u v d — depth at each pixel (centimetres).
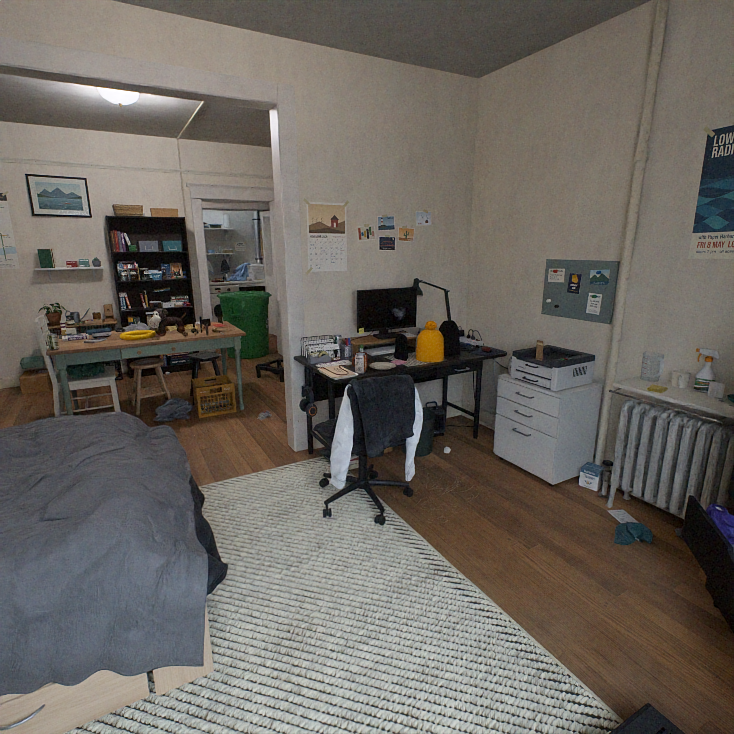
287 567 220.2
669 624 186.4
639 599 199.3
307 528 251.2
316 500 278.8
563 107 291.0
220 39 261.6
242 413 422.2
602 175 274.5
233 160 570.1
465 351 332.7
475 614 192.6
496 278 359.3
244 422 400.7
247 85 272.3
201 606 148.3
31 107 414.4
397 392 239.2
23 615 130.1
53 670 135.9
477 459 328.1
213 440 364.4
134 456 199.3
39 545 135.9
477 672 165.7
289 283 311.4
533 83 307.8
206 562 154.0
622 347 277.4
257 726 148.3
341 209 318.9
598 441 290.2
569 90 286.0
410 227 349.2
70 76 235.0
